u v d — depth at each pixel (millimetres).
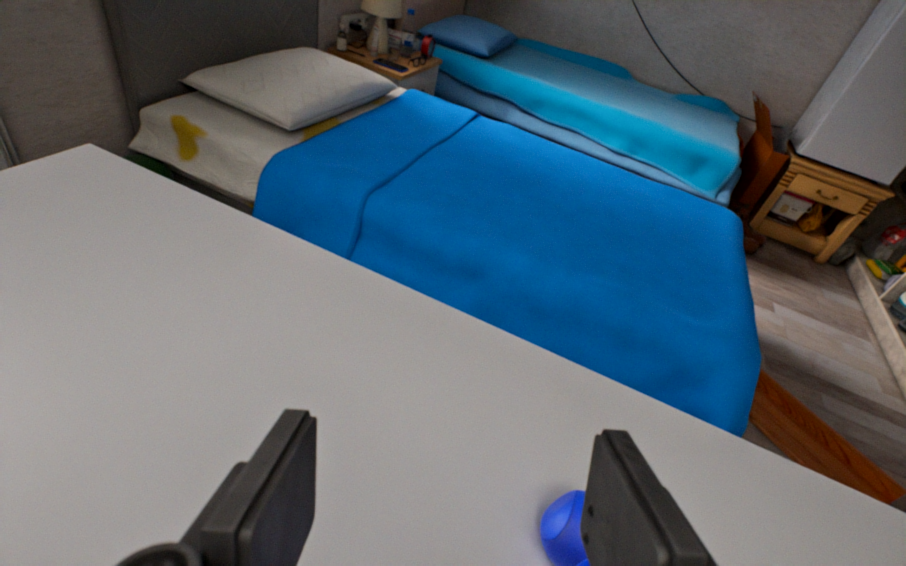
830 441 1701
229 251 652
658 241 1473
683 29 2863
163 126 1428
